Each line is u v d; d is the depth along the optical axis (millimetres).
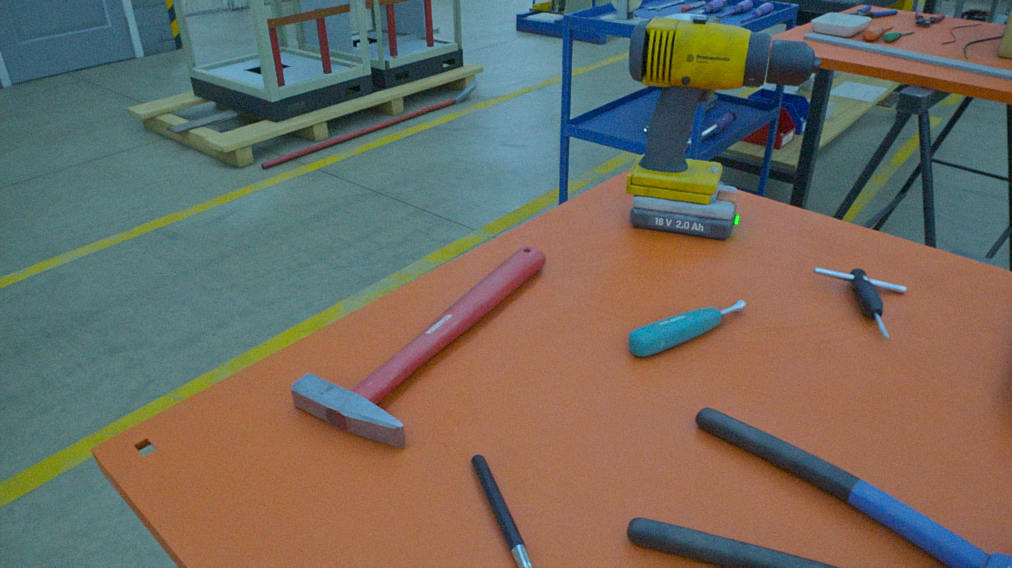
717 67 717
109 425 1702
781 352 622
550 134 3472
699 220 798
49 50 4533
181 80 4428
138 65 4793
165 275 2326
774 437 506
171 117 3489
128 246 2505
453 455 518
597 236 813
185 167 3150
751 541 449
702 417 531
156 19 4988
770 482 492
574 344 635
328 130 3554
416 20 4193
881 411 554
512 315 675
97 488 1528
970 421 542
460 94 3933
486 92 4100
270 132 3186
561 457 515
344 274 2323
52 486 1531
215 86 3523
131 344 1992
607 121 2211
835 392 574
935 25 1869
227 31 5709
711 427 528
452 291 713
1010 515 462
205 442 530
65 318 2108
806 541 448
